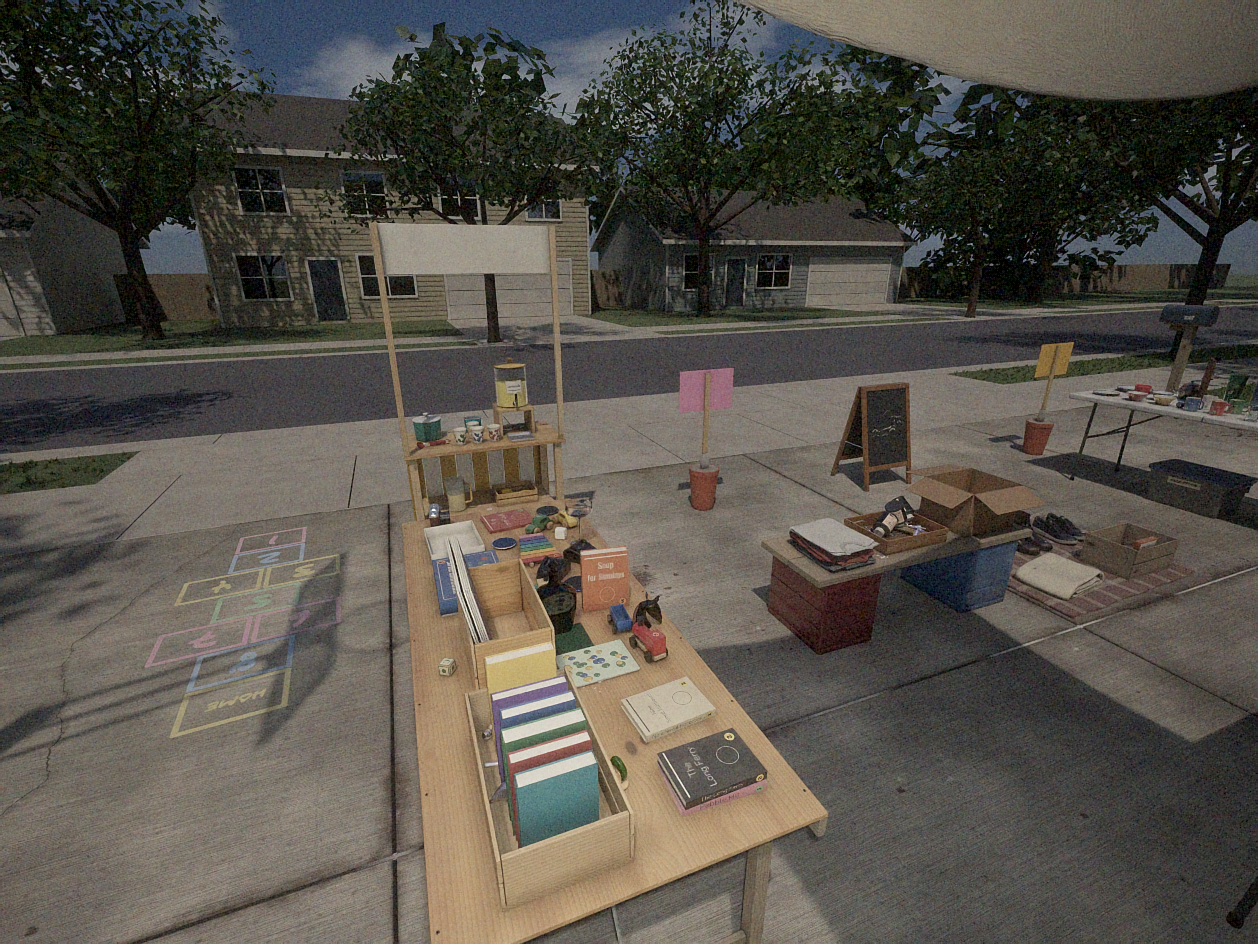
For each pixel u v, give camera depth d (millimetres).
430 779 1209
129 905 1687
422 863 1798
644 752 1271
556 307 3236
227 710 2437
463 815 1128
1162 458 5489
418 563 2107
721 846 1062
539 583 1854
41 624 3053
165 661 2748
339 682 2597
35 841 1881
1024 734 2270
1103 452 5683
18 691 2561
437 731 1335
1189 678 2567
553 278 3179
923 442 6068
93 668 2706
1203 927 1603
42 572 3589
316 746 2247
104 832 1909
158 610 3169
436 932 928
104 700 2502
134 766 2164
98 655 2799
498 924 939
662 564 3609
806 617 2788
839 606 2685
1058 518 3955
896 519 2939
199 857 1823
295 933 1611
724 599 3219
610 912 1655
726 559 3663
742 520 4229
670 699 1398
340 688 2559
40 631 2993
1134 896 1683
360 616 3095
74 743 2273
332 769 2142
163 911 1670
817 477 5083
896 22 963
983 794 2013
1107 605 3108
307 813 1968
